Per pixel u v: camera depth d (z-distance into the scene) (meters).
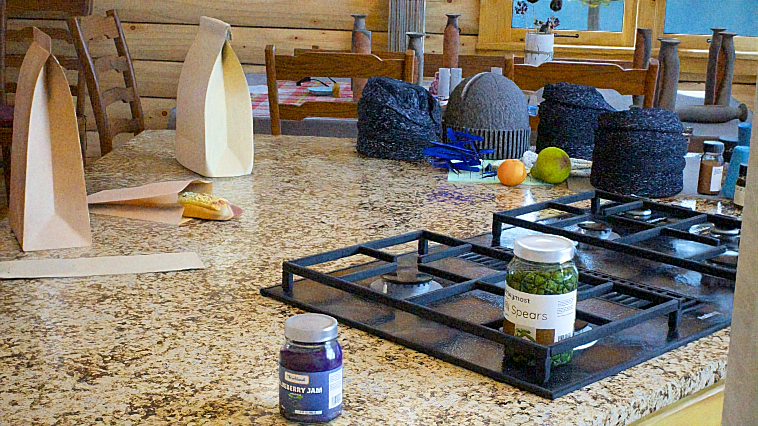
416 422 1.354
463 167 2.669
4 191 6.200
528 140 2.818
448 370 1.511
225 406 1.383
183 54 5.949
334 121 4.144
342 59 3.727
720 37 4.694
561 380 1.467
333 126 4.152
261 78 5.164
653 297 1.671
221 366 1.503
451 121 2.823
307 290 1.784
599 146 2.502
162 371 1.481
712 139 4.043
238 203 2.329
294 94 4.744
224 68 2.546
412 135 2.761
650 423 1.526
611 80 3.669
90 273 1.854
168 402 1.389
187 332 1.619
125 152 2.775
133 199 2.189
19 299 1.733
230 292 1.791
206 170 2.540
